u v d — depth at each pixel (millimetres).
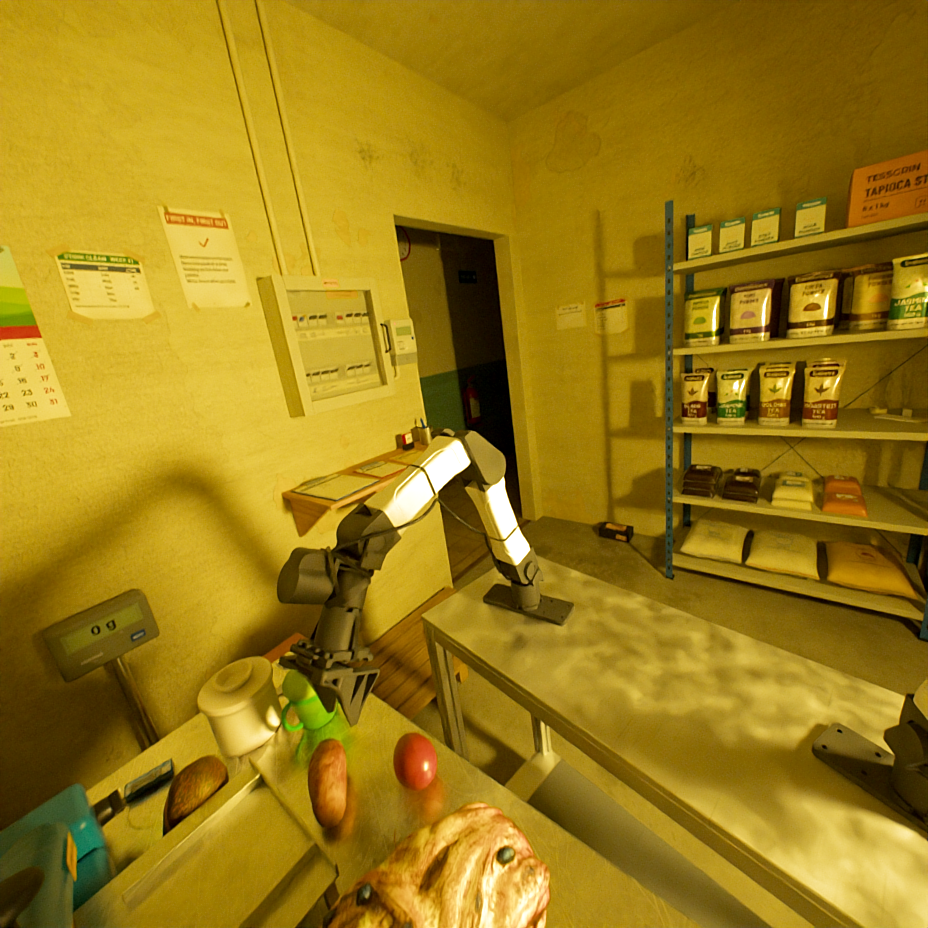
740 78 1858
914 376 1788
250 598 1533
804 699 620
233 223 1402
